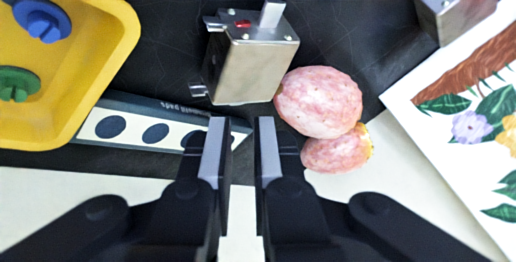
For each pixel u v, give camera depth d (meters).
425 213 0.336
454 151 0.299
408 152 0.357
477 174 0.287
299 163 0.095
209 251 0.081
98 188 0.261
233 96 0.206
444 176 0.302
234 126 0.267
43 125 0.189
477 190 0.287
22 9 0.140
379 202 0.071
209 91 0.208
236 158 0.337
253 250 0.341
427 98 0.315
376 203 0.071
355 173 0.392
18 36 0.152
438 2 0.220
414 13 0.256
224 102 0.208
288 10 0.205
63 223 0.068
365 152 0.321
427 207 0.336
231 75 0.190
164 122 0.228
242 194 0.389
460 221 0.316
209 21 0.173
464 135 0.295
